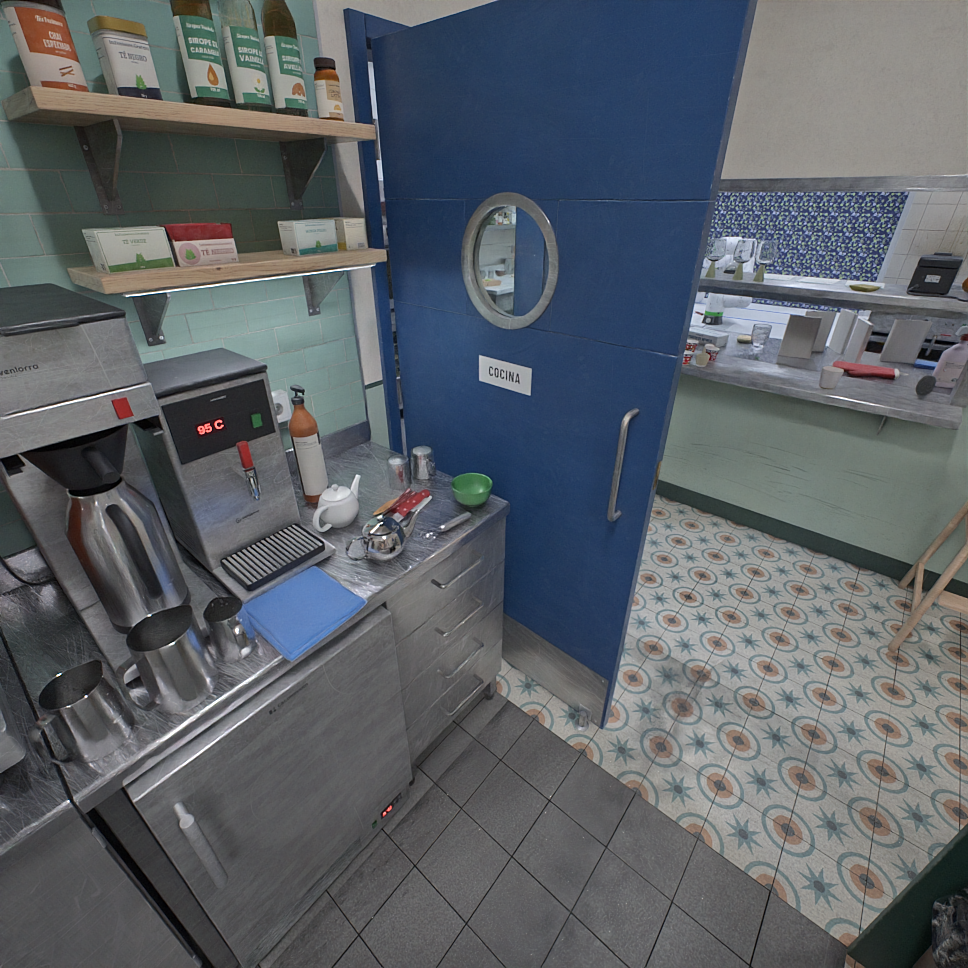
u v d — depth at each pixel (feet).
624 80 3.120
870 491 7.842
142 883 3.087
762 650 6.829
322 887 4.379
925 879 3.384
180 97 3.536
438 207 4.520
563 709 6.054
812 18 6.266
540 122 3.585
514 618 6.136
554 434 4.592
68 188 3.246
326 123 3.672
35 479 2.910
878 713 5.999
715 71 2.795
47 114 2.716
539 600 5.666
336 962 4.067
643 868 4.626
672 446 9.742
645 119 3.122
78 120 2.937
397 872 4.603
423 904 4.395
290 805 3.537
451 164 4.247
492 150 3.931
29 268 3.228
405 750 4.548
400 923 4.281
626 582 4.671
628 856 4.710
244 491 3.732
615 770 5.413
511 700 6.164
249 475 3.459
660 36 2.908
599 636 5.206
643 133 3.159
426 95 4.158
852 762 5.483
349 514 4.255
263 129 3.372
